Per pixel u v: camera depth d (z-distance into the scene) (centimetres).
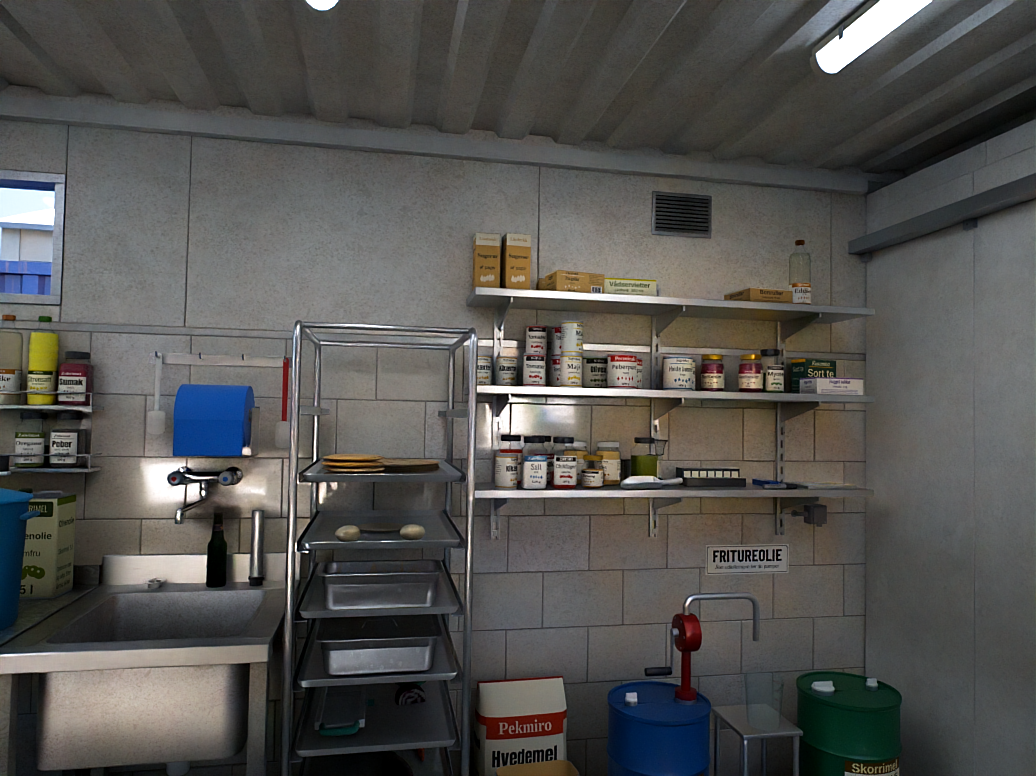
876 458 276.4
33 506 208.7
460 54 198.7
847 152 265.6
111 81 219.1
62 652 163.3
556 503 258.4
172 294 235.3
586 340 262.4
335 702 207.7
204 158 238.5
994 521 222.8
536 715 234.2
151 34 191.1
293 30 191.3
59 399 219.6
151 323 233.8
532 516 256.6
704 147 269.2
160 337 234.2
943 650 241.5
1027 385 212.6
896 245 268.6
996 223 224.8
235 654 170.3
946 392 243.0
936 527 245.8
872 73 209.6
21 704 223.2
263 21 187.8
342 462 186.7
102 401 230.3
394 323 249.1
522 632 254.5
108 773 227.7
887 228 262.6
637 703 223.2
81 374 220.9
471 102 229.1
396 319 249.3
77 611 196.2
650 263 268.1
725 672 269.1
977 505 229.2
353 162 248.0
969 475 232.6
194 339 236.2
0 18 185.1
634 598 263.0
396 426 248.1
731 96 221.4
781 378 263.5
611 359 239.4
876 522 275.5
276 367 241.0
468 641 185.0
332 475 180.8
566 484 232.4
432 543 185.4
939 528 244.5
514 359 246.4
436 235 252.8
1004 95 219.7
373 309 247.8
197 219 237.5
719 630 269.1
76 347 229.3
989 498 224.8
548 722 234.8
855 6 172.2
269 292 241.3
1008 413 218.8
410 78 214.5
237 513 237.2
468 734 184.5
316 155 245.6
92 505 228.8
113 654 165.2
